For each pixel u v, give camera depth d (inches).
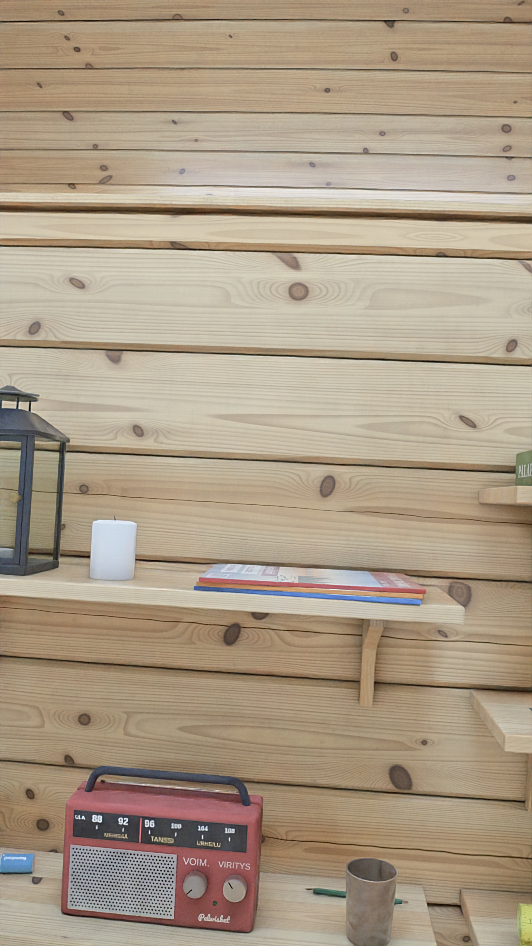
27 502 39.58
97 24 73.40
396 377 45.90
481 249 45.85
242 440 46.42
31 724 46.64
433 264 46.02
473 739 44.63
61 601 46.83
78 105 82.40
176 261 47.22
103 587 37.49
